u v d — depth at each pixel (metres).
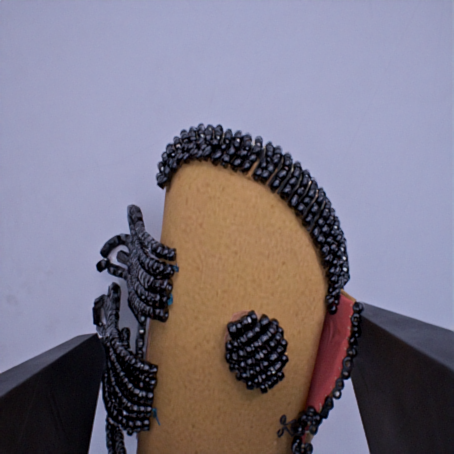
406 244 0.134
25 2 0.128
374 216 0.133
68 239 0.141
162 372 0.108
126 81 0.130
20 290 0.146
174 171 0.110
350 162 0.130
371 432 0.103
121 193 0.137
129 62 0.129
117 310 0.124
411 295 0.137
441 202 0.131
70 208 0.139
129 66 0.129
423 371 0.070
